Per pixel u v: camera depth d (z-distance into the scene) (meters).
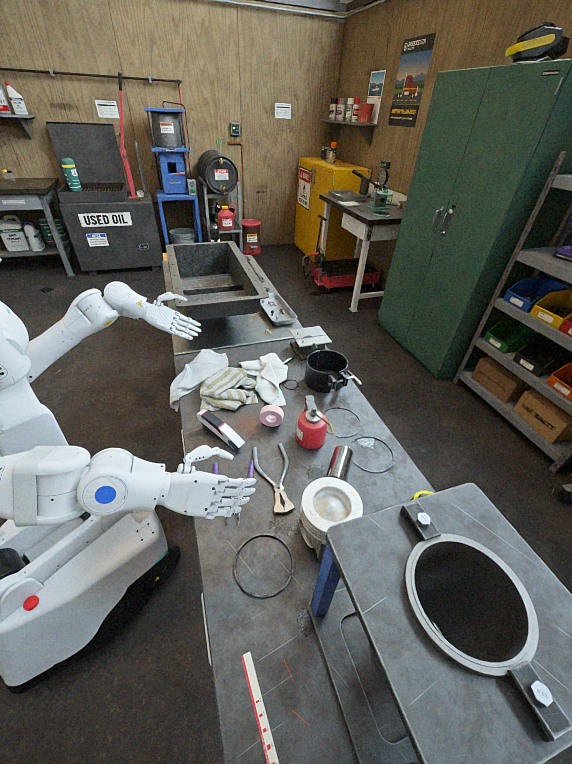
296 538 0.746
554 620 0.386
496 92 1.787
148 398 2.317
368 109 3.370
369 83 3.486
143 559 1.211
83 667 1.210
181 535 1.593
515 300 2.038
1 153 3.476
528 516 1.745
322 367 1.231
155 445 2.003
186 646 1.269
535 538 1.654
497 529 0.469
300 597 0.657
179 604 1.374
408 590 0.395
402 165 3.229
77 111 3.463
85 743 1.068
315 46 3.744
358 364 2.732
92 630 1.148
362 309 3.496
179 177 3.711
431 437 2.145
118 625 1.233
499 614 0.430
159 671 1.210
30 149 3.526
